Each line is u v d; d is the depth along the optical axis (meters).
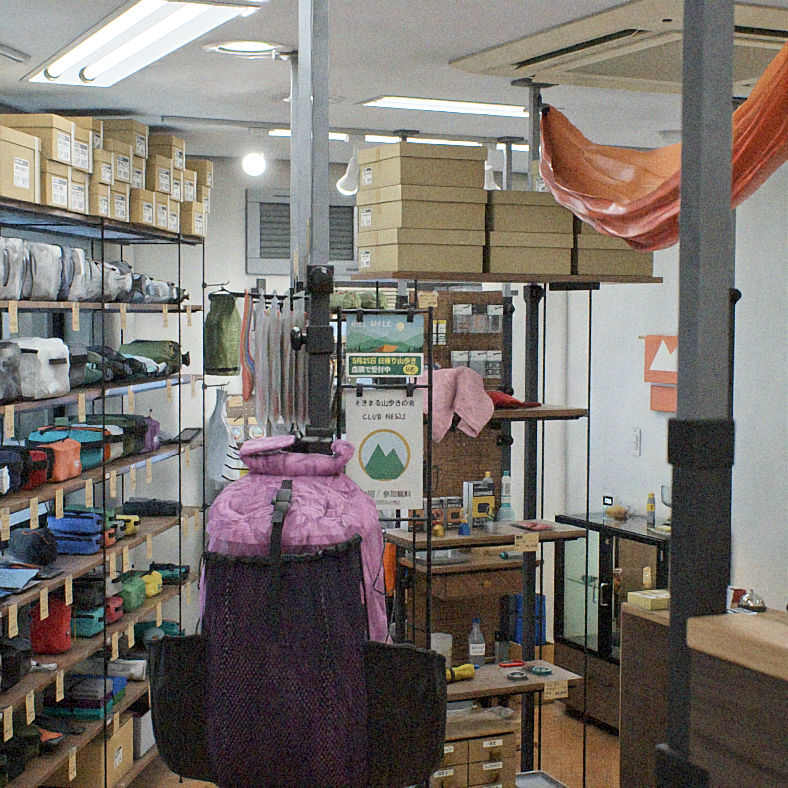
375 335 2.277
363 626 2.020
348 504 2.041
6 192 3.757
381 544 2.133
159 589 5.452
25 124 4.014
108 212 4.539
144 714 5.213
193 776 2.119
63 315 5.596
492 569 5.364
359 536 2.006
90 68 4.183
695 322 0.979
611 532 6.147
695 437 0.975
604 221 3.228
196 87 4.358
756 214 5.805
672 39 3.327
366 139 5.649
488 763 3.992
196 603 6.360
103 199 4.496
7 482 3.875
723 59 0.972
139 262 6.169
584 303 6.957
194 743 2.100
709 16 0.965
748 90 4.137
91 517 4.694
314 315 2.217
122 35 3.982
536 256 3.912
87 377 4.741
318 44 2.196
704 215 0.972
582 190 3.669
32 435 4.733
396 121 5.109
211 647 2.022
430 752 2.085
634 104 4.661
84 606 4.724
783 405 5.681
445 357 5.500
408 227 3.739
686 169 0.985
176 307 5.470
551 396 7.086
